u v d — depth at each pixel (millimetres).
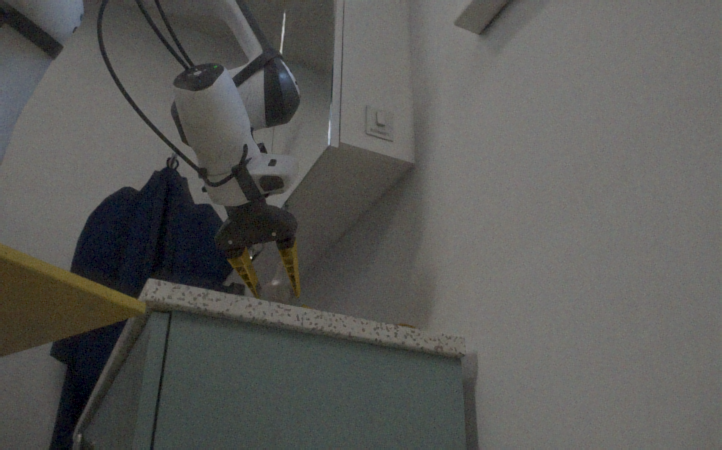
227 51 2424
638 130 666
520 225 813
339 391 736
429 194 1048
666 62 650
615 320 639
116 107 2116
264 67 940
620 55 714
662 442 557
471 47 1028
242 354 704
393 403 759
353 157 1100
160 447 626
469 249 907
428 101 1125
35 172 1902
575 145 751
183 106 844
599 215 691
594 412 636
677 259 587
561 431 671
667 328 580
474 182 933
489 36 985
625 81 698
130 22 2285
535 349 737
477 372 826
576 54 785
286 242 959
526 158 833
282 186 895
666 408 562
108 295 618
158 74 2244
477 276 874
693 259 571
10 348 754
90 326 682
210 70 853
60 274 581
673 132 623
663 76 649
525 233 801
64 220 1881
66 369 1712
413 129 1149
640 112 668
